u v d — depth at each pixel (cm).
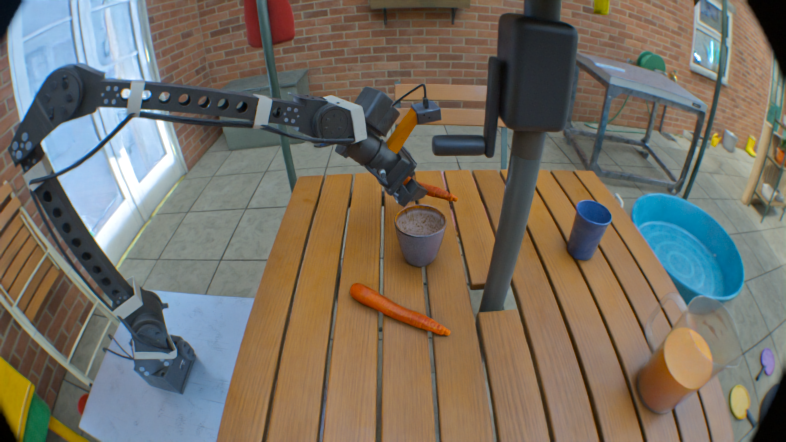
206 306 68.8
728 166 238.2
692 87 252.2
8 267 75.9
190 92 35.6
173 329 63.4
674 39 222.9
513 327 47.7
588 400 36.5
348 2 239.4
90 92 26.6
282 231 68.3
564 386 38.9
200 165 259.2
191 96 35.9
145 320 43.7
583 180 78.5
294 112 46.3
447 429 36.6
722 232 133.9
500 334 47.0
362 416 38.7
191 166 255.9
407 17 247.8
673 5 197.6
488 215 70.2
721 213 175.1
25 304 75.6
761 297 107.0
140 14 161.1
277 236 67.1
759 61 188.0
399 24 251.9
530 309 50.0
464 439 35.3
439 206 72.2
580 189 75.4
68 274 102.9
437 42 261.2
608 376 38.6
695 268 137.9
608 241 60.5
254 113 42.6
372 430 37.1
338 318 51.2
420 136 270.3
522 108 30.4
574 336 45.0
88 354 115.3
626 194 198.3
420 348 46.4
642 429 30.9
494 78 30.7
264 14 126.7
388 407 39.6
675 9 199.8
